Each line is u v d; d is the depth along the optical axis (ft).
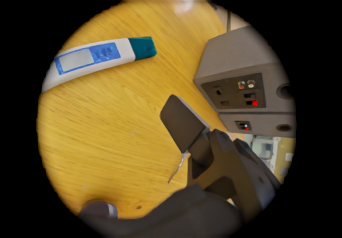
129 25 0.463
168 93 0.647
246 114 0.883
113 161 0.458
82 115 0.377
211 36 0.980
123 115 0.479
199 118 0.205
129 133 0.501
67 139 0.347
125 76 0.475
